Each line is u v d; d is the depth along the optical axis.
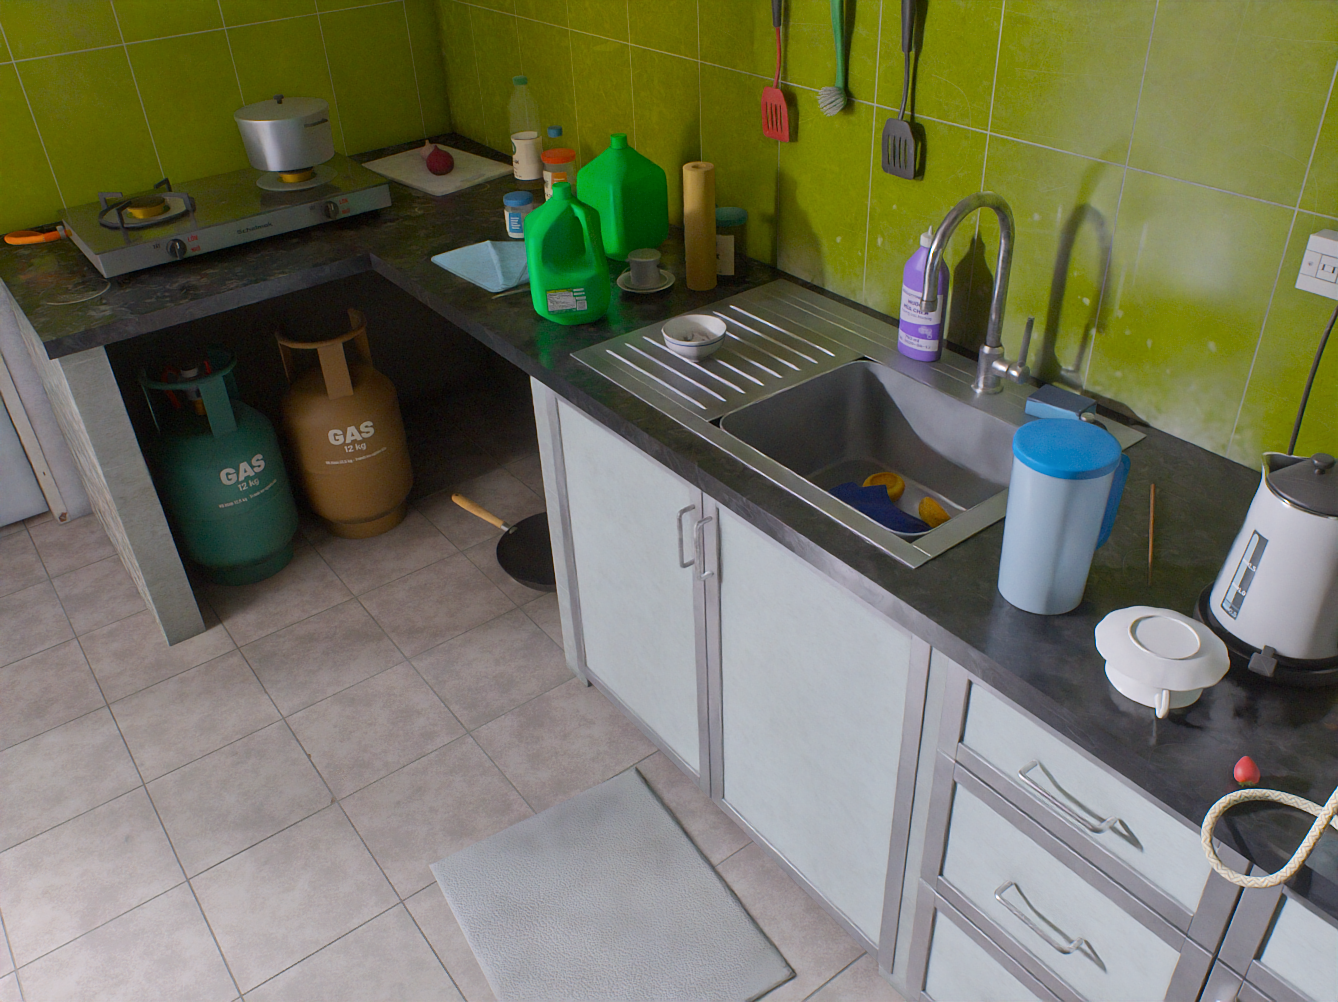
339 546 2.957
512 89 2.928
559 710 2.406
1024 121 1.700
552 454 2.151
